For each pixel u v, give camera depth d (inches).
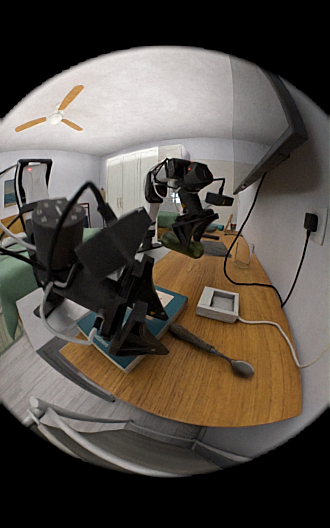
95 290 5.39
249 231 35.61
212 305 11.69
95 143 80.41
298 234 10.21
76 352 6.80
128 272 5.67
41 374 17.93
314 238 6.97
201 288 15.06
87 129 53.65
